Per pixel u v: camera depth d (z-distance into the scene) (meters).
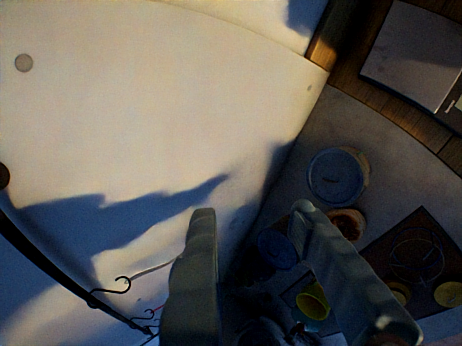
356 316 0.074
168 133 0.169
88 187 0.140
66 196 0.126
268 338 0.714
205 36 0.120
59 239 0.142
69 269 0.174
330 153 0.271
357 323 0.072
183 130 0.180
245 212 0.476
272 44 0.167
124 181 0.168
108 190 0.159
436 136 0.205
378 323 0.061
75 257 0.172
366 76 0.226
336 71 0.271
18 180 0.084
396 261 0.315
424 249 0.268
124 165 0.156
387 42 0.182
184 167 0.219
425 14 0.128
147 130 0.150
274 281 0.641
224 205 0.367
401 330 0.057
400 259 0.307
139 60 0.102
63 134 0.096
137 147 0.154
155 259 0.317
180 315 0.059
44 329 0.184
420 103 0.190
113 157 0.142
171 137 0.175
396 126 0.243
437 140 0.206
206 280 0.076
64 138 0.099
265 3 0.131
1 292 0.102
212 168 0.260
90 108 0.101
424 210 0.251
